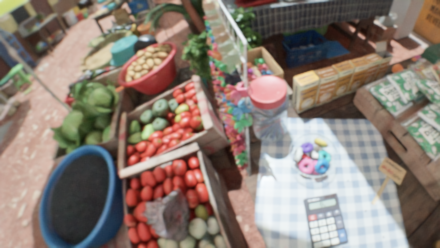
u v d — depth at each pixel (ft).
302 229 1.405
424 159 1.591
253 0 4.416
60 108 4.800
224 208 2.580
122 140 2.758
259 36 3.738
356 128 2.143
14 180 2.467
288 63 6.367
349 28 8.964
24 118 4.187
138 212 1.850
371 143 2.003
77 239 1.586
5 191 2.121
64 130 2.457
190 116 3.039
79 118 2.723
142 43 4.389
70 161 2.368
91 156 2.541
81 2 12.811
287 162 1.845
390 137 1.964
